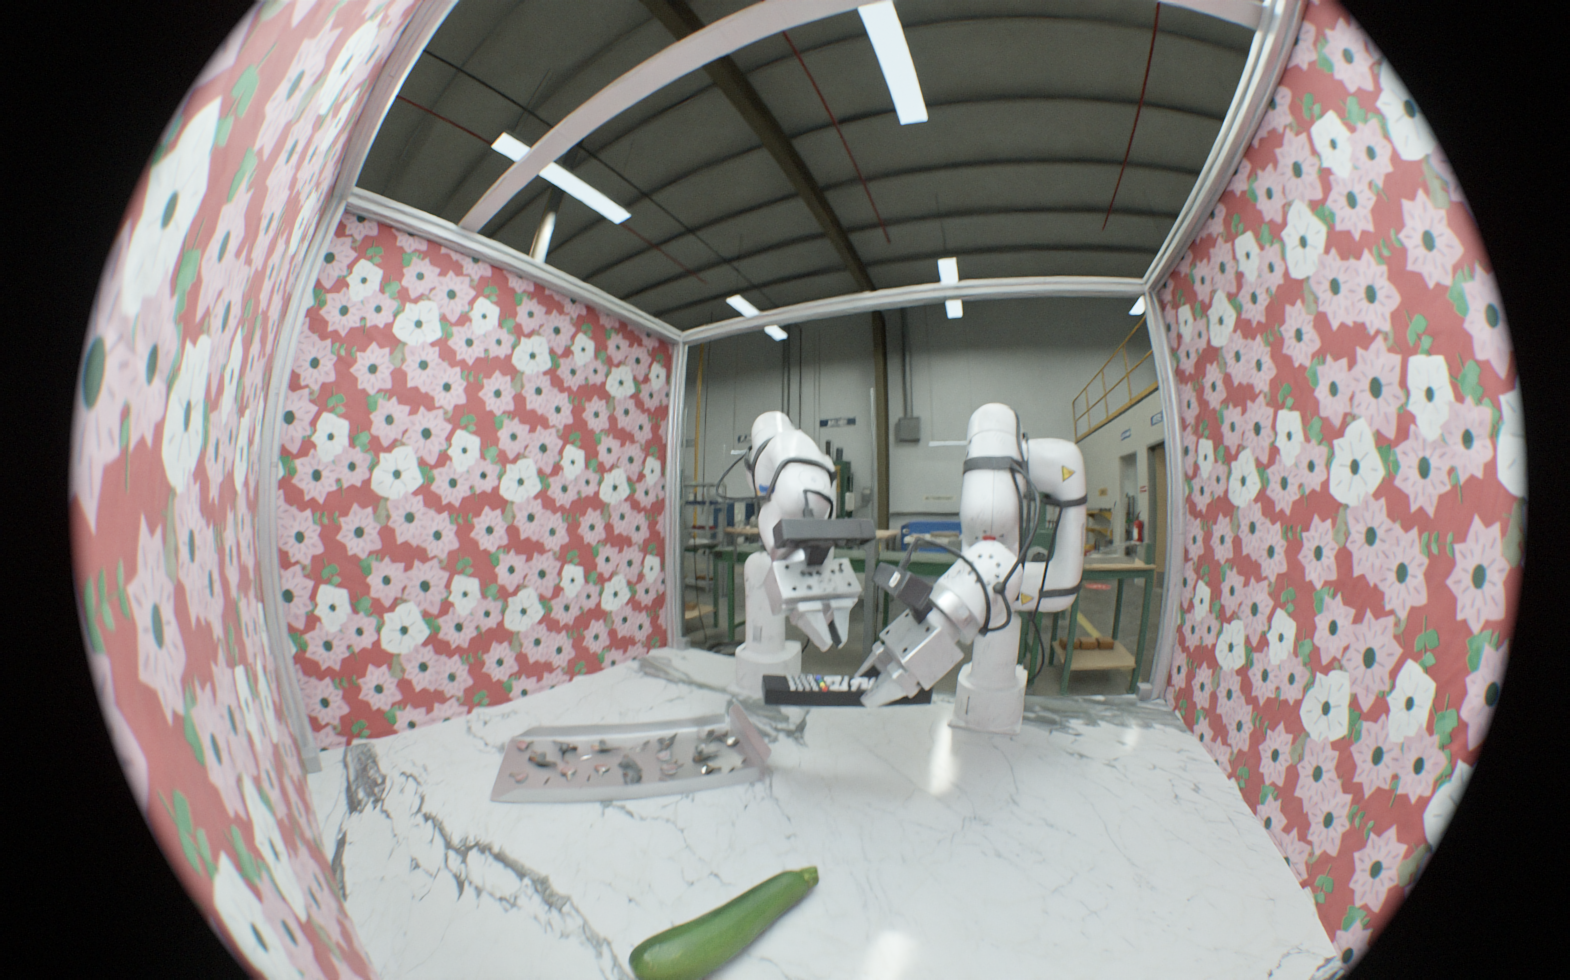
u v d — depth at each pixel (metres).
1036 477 0.542
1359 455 0.132
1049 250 7.483
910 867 0.304
